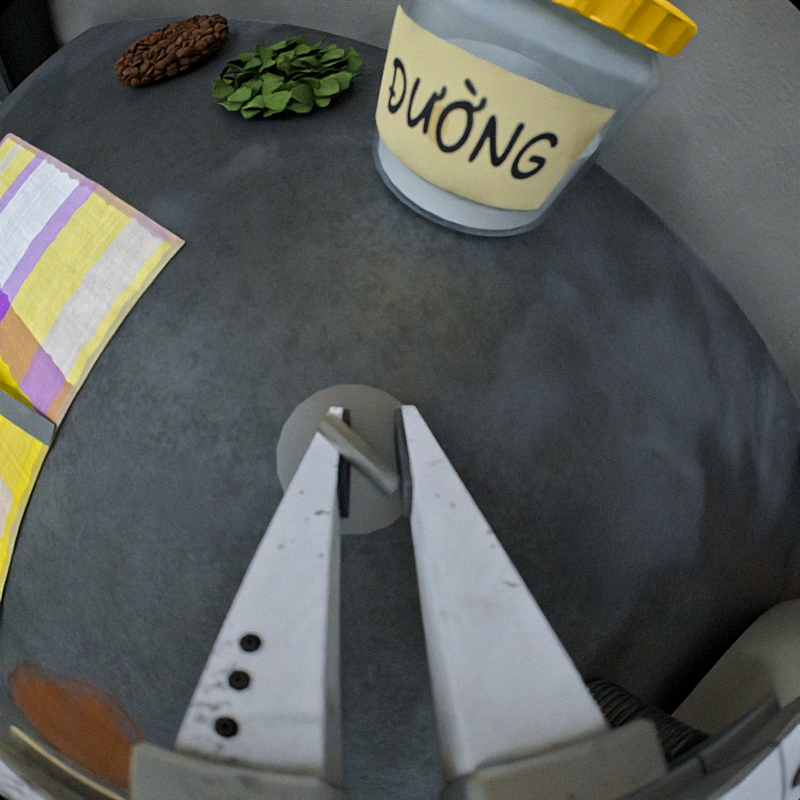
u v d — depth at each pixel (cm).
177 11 15.1
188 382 11.8
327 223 13.6
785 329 15.7
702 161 12.4
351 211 13.8
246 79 12.9
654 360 15.1
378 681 11.2
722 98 8.3
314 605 5.3
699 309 16.4
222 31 13.2
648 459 14.2
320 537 6.6
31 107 11.9
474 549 6.4
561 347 14.3
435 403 13.1
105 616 9.8
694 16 5.2
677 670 12.9
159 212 12.6
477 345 13.7
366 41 16.4
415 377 13.1
